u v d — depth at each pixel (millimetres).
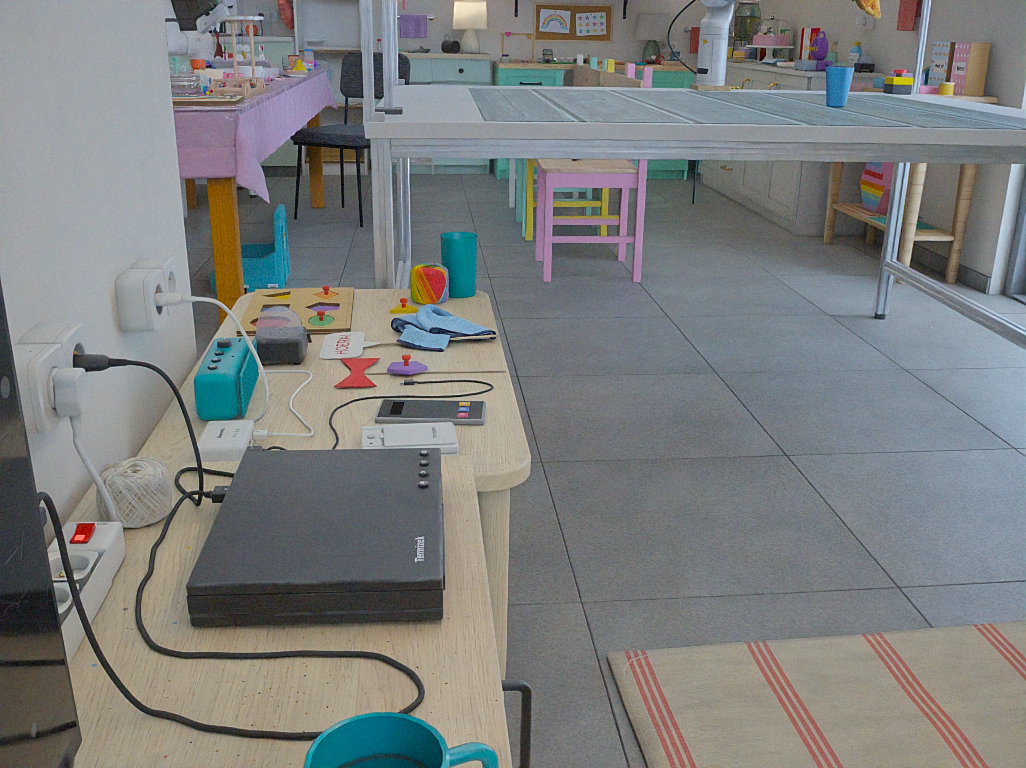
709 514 2086
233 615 803
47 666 548
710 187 6403
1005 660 1591
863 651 1611
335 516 904
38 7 962
